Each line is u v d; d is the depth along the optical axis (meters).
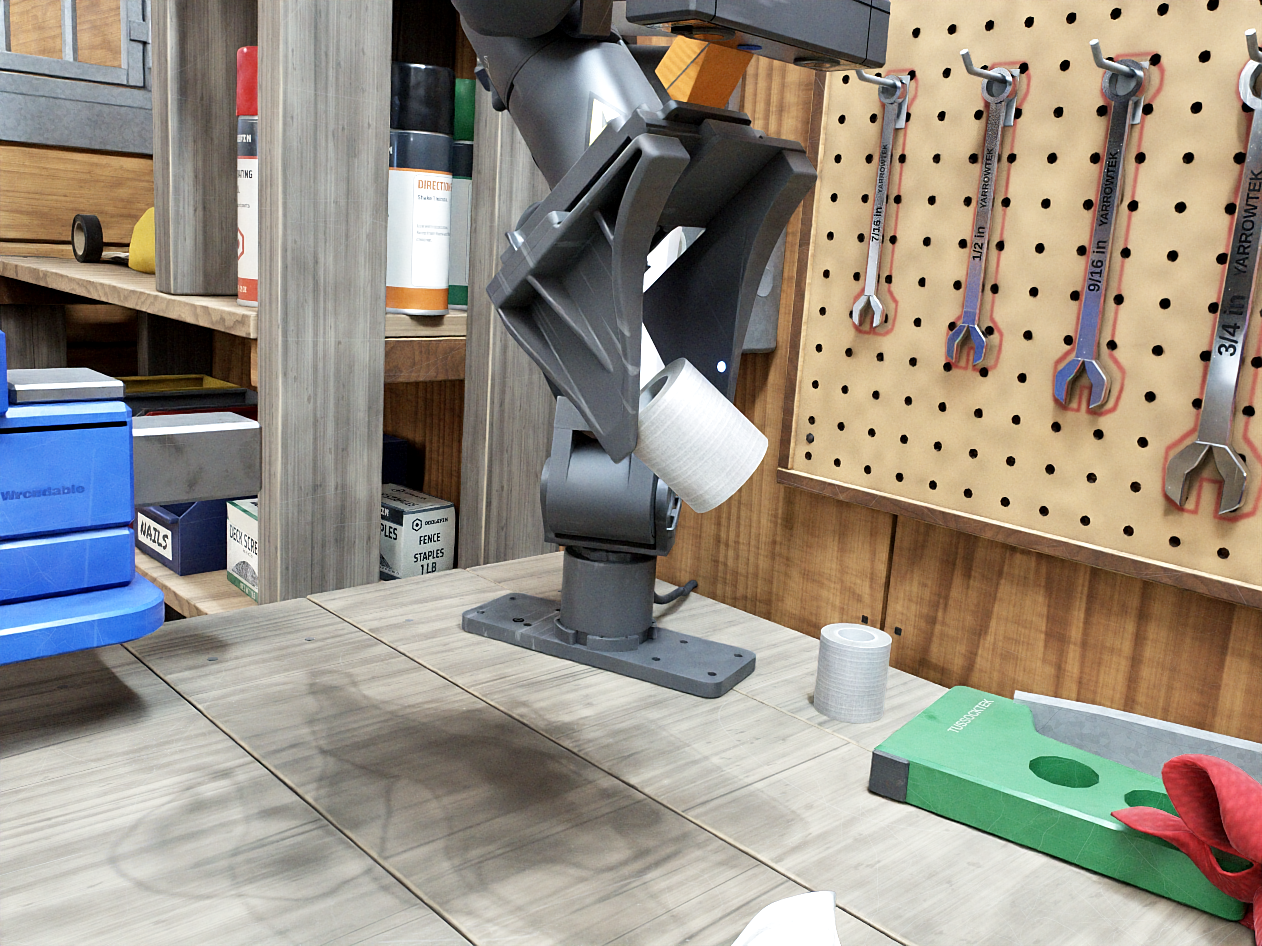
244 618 0.784
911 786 0.578
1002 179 0.673
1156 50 0.603
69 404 0.576
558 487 0.704
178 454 0.631
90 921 0.443
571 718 0.658
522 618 0.788
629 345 0.426
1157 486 0.623
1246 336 0.575
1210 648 0.634
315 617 0.795
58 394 0.575
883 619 0.801
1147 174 0.612
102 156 1.514
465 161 0.998
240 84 0.884
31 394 0.566
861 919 0.483
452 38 1.100
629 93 0.448
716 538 0.907
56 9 1.945
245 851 0.499
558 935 0.455
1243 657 0.622
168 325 1.542
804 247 0.780
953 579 0.751
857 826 0.557
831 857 0.527
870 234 0.745
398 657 0.733
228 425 0.650
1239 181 0.579
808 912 0.418
